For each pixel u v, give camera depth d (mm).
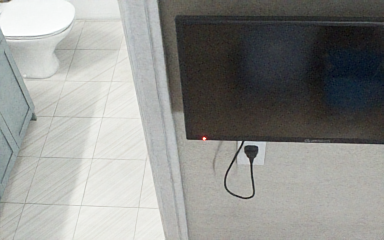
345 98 939
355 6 904
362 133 1014
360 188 1355
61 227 2565
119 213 2604
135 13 940
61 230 2554
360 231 1537
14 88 2701
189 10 937
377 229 1521
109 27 3603
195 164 1320
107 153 2862
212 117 1007
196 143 1250
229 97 958
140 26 962
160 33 963
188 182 1388
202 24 828
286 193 1399
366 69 879
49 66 3243
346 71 886
